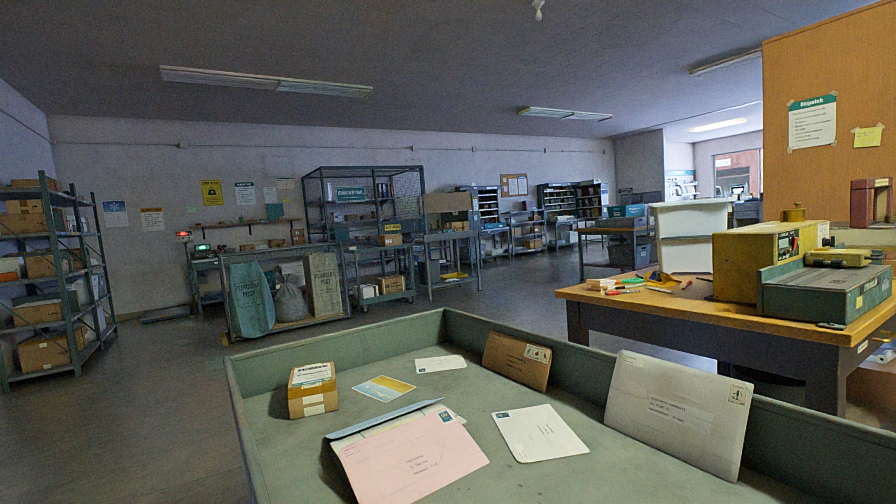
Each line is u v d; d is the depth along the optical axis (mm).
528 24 4064
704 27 4508
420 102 6497
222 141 6672
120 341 4788
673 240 1813
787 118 2194
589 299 1591
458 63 4954
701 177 14524
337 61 4579
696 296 1430
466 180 9322
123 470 2070
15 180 3821
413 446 706
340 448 719
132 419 2656
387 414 867
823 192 2107
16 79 4328
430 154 8785
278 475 711
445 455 696
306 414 919
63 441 2435
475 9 3673
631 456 680
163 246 6303
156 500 1809
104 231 5916
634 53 5126
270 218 7021
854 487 522
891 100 1867
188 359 3855
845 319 994
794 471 576
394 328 1272
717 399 641
